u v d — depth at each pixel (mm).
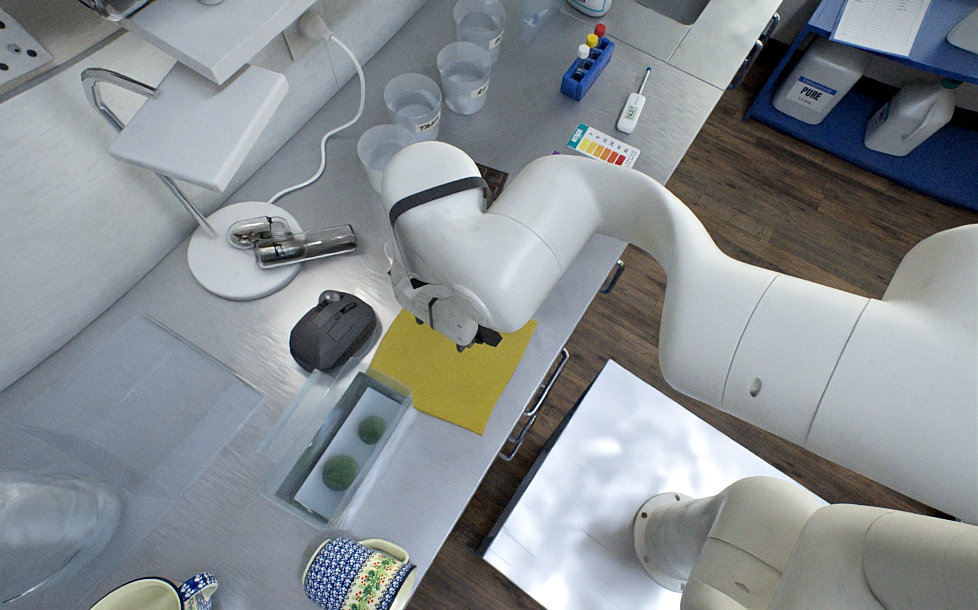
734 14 1194
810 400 275
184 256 900
